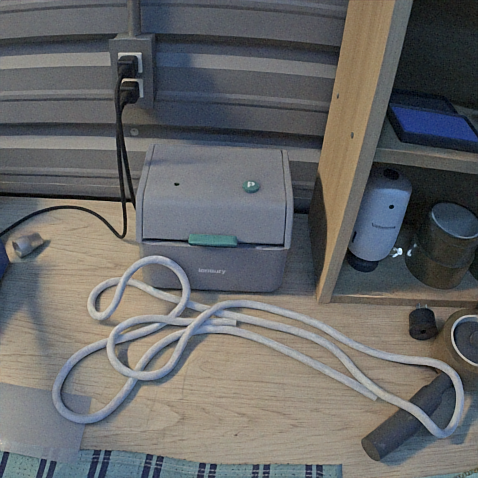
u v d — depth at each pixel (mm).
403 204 566
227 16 567
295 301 636
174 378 533
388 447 447
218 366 550
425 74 568
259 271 602
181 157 604
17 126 709
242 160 608
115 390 513
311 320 600
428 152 464
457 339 536
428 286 648
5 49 609
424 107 548
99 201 771
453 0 490
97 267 657
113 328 579
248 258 585
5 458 428
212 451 467
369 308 634
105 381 520
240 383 534
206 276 608
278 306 627
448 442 481
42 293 611
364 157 466
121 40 551
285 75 628
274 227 565
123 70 536
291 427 495
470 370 496
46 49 614
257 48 618
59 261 659
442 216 664
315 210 701
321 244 638
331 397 526
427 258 626
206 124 688
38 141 721
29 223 718
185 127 707
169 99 656
